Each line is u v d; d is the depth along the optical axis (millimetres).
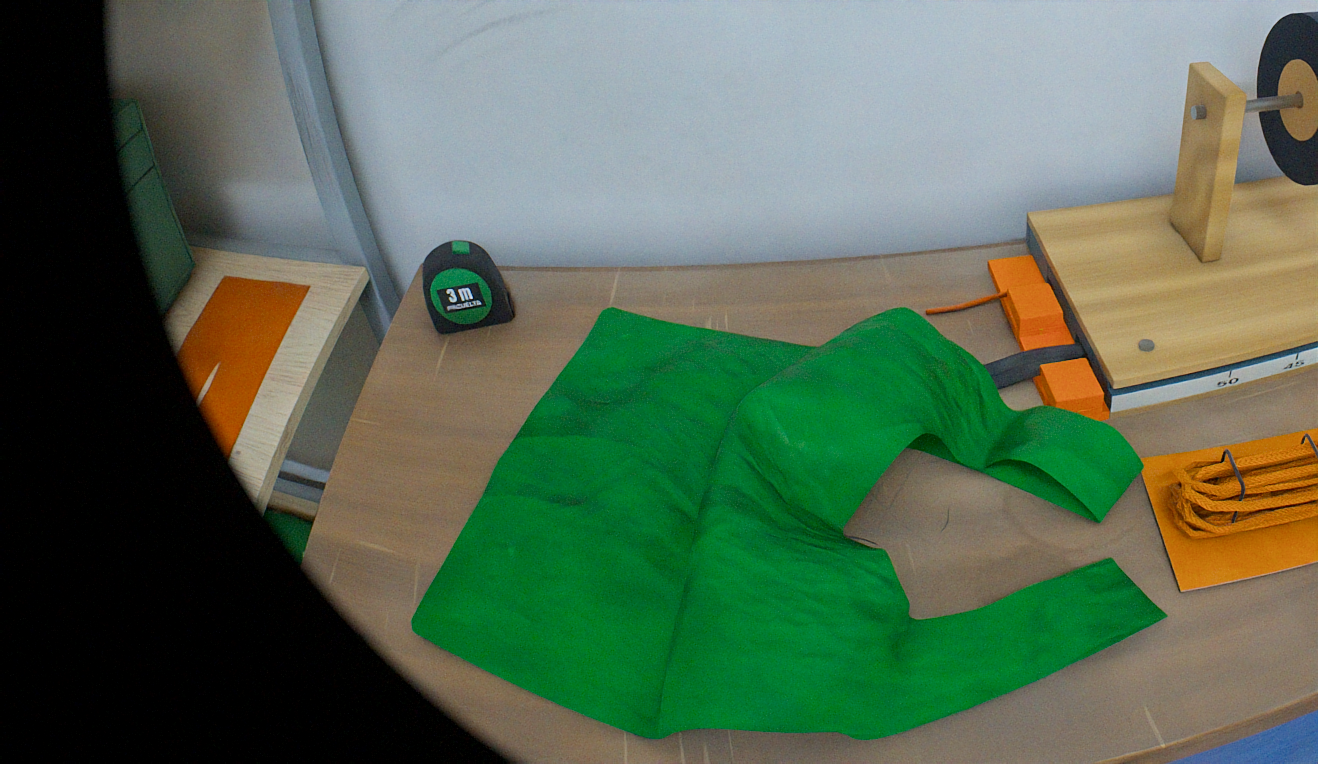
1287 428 468
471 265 474
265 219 499
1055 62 659
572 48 553
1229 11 686
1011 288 573
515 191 570
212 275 405
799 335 543
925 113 643
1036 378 508
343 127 509
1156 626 328
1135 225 638
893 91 631
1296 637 312
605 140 580
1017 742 258
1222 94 553
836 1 598
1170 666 302
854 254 666
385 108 518
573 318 521
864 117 631
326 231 524
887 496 412
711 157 608
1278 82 631
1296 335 507
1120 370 480
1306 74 592
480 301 479
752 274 605
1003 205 687
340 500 289
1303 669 291
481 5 523
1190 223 607
